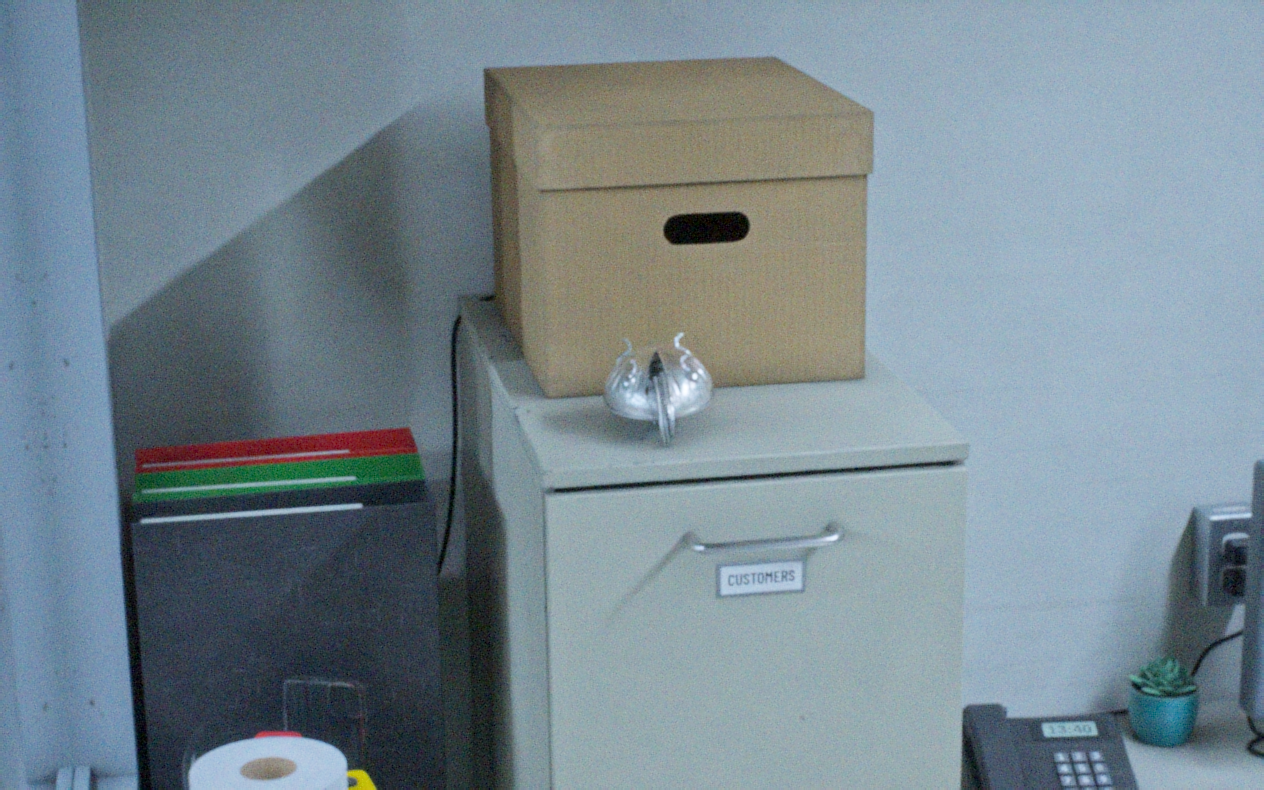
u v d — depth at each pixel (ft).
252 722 7.584
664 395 6.866
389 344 8.738
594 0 8.525
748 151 7.266
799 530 6.874
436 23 8.446
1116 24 8.903
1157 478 9.454
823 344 7.496
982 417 9.245
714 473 6.792
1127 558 9.528
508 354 7.910
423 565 7.542
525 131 7.341
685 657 6.920
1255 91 9.077
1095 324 9.223
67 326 7.152
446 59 8.488
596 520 6.753
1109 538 9.489
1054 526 9.431
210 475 7.870
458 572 9.032
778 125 7.260
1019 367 9.215
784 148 7.283
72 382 7.202
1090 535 9.470
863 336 7.515
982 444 9.277
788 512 6.852
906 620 7.015
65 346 7.168
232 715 7.565
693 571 6.850
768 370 7.488
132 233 8.457
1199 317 9.294
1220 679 9.759
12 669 4.888
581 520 6.745
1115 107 8.993
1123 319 9.239
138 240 8.468
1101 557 9.506
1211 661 9.728
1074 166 9.028
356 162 8.531
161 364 8.606
